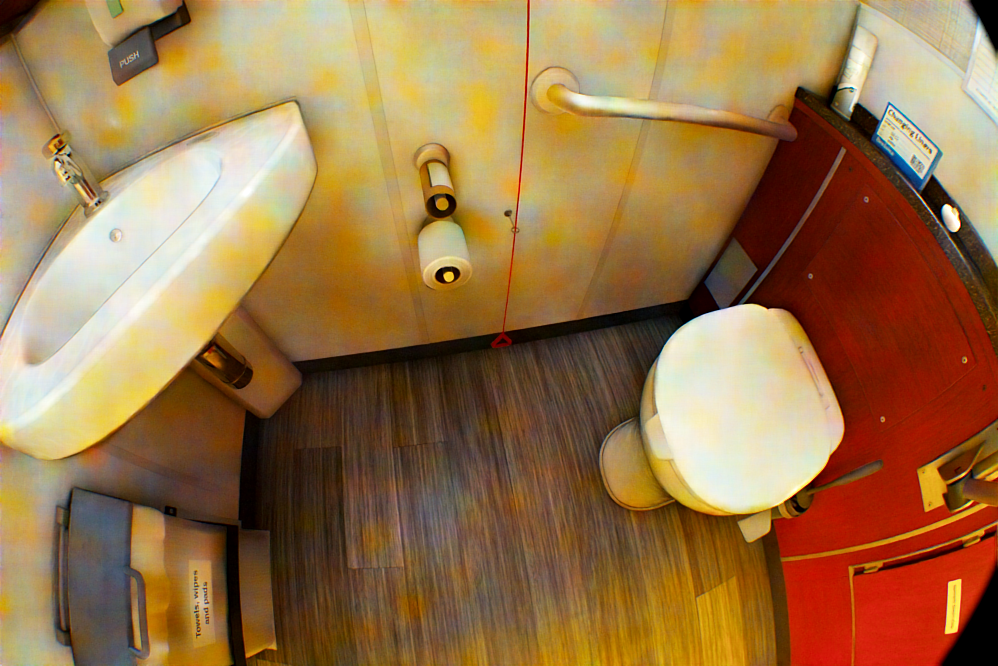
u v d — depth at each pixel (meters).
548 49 0.390
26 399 0.167
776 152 0.503
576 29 0.362
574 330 1.044
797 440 0.350
